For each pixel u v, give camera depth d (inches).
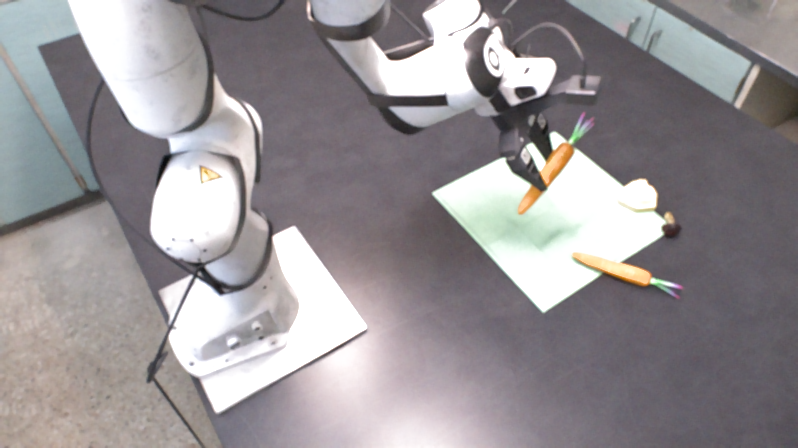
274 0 68.63
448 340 40.63
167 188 28.72
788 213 47.16
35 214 92.83
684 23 66.31
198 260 29.29
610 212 47.52
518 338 40.63
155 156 52.62
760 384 38.25
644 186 47.97
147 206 48.89
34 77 76.94
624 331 40.83
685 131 53.38
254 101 57.18
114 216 94.32
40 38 74.30
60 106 81.12
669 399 37.73
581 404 37.62
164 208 28.16
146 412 73.90
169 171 29.62
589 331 40.87
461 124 54.55
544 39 62.76
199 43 26.22
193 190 28.42
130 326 81.66
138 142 53.81
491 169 50.80
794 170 50.10
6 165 82.56
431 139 53.35
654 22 69.59
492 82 31.23
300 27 65.03
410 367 39.43
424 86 31.72
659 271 43.90
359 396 38.22
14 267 88.36
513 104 35.02
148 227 47.47
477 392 38.25
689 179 49.68
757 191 48.69
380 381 38.84
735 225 46.50
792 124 75.79
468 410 37.51
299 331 40.79
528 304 42.32
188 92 26.05
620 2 72.61
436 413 37.42
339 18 26.77
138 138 54.15
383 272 44.30
